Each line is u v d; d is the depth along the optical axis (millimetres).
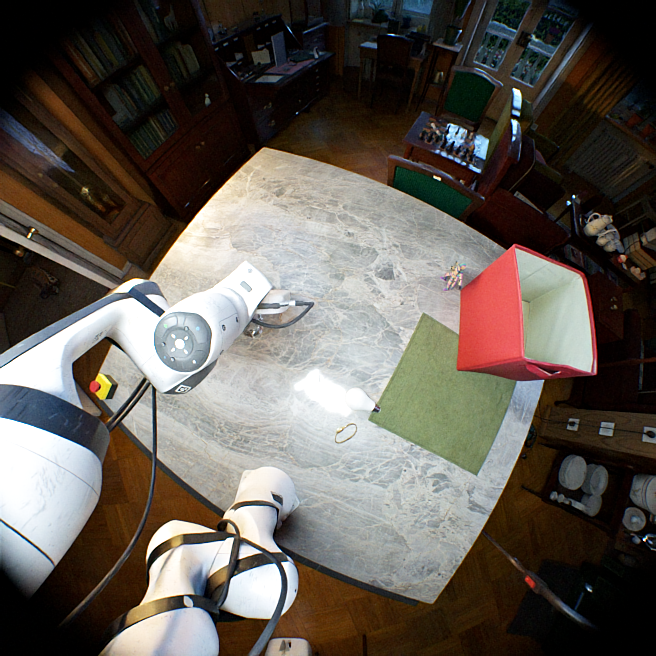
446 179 732
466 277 710
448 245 739
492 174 1198
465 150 1092
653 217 1470
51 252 758
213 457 590
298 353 660
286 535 534
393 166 823
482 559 1150
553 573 1054
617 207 1881
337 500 562
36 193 784
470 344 577
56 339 128
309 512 553
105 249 1436
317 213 771
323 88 2227
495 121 2284
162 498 1294
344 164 1960
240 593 197
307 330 674
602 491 941
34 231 654
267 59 1380
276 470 574
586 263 1515
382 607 1088
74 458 94
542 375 403
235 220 773
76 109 708
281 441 603
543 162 1359
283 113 1904
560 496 1048
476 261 725
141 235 1487
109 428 211
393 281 707
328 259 726
